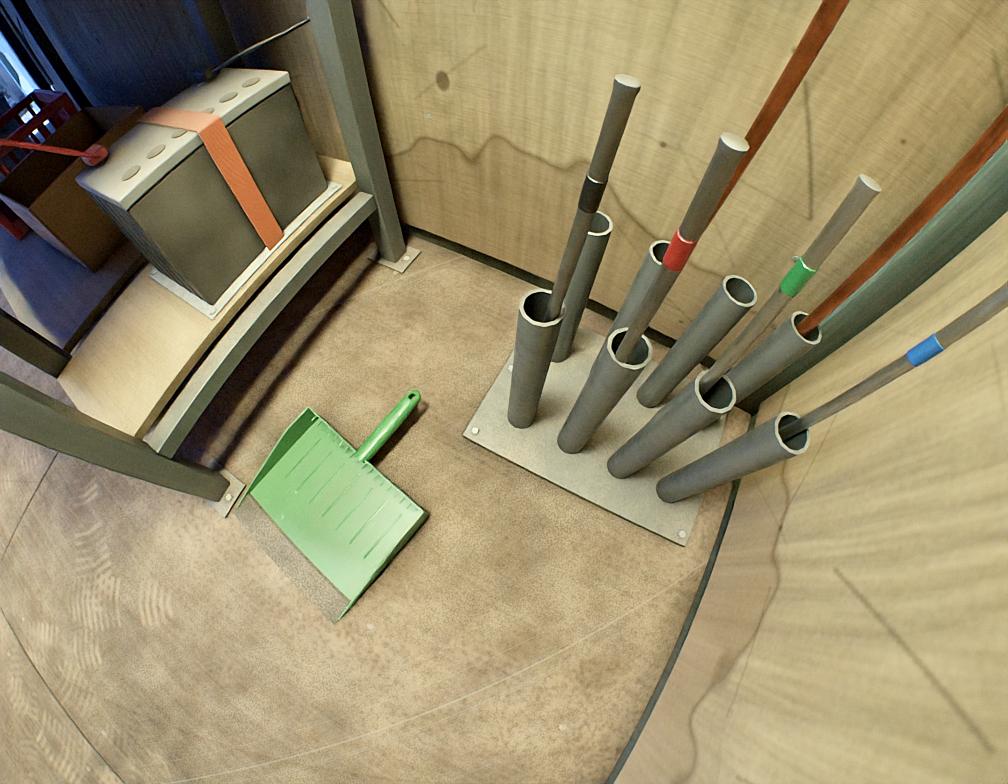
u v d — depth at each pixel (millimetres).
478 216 626
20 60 619
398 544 503
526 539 548
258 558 515
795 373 501
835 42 204
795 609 297
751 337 250
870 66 202
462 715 443
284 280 508
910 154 234
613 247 546
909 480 235
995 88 143
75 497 520
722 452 395
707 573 520
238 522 535
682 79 307
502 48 360
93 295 478
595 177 200
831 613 252
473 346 672
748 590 387
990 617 120
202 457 573
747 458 349
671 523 548
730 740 265
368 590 509
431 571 525
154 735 376
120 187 289
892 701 152
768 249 413
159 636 446
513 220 598
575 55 335
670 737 345
